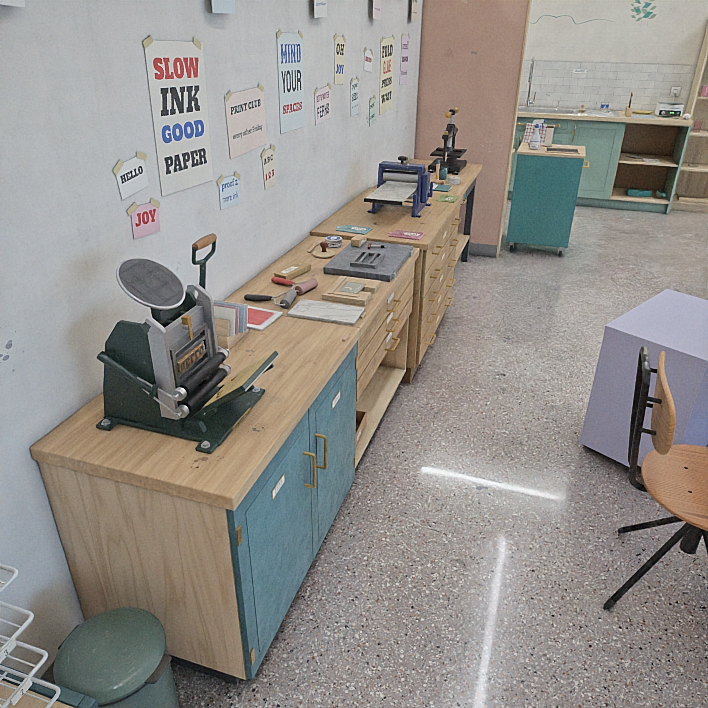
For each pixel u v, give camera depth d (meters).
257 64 2.260
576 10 6.187
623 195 6.472
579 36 6.279
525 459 2.689
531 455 2.714
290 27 2.466
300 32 2.552
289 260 2.688
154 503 1.451
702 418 2.490
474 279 4.594
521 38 4.283
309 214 2.976
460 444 2.779
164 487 1.397
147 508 1.468
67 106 1.438
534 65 6.516
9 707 1.131
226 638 1.613
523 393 3.173
